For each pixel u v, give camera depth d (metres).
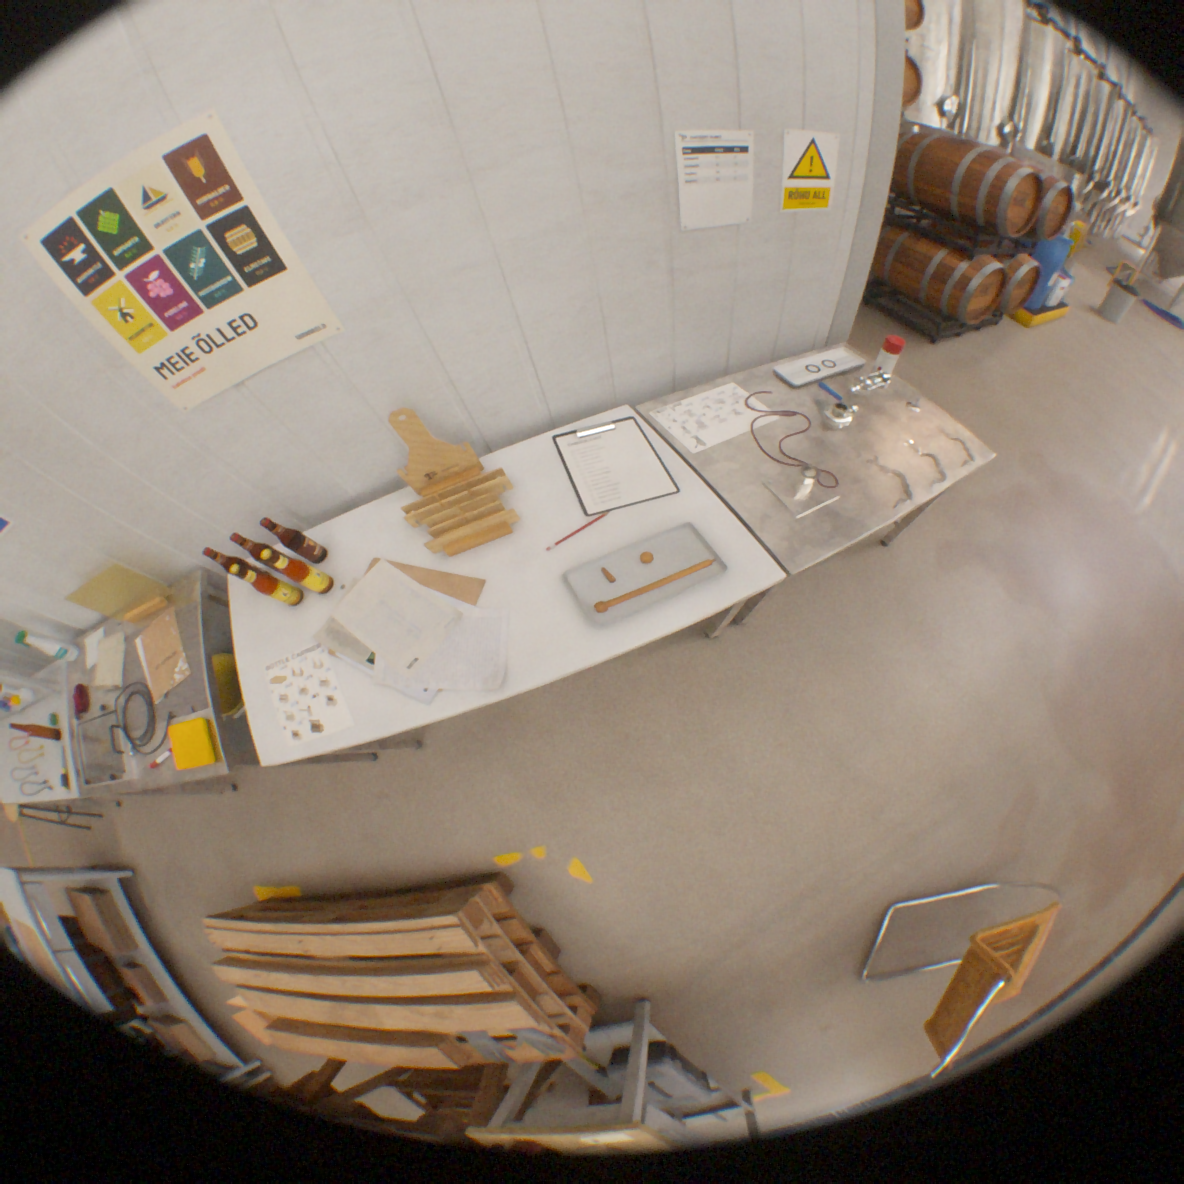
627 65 0.419
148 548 0.946
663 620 0.874
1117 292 2.282
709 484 1.079
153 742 0.758
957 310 2.010
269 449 0.923
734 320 1.176
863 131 0.623
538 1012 0.507
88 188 0.233
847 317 1.329
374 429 1.030
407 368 0.920
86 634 0.993
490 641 0.891
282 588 0.931
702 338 1.201
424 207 0.604
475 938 0.702
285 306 0.653
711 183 0.730
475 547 1.028
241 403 0.783
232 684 1.341
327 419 0.937
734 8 0.282
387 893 1.044
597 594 0.922
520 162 0.581
